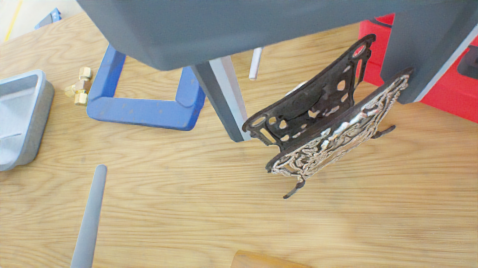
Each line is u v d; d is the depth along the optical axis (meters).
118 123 0.257
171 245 0.193
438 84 0.133
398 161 0.154
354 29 0.193
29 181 0.281
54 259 0.232
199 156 0.209
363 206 0.154
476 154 0.141
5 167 0.264
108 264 0.209
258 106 0.203
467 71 0.105
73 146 0.272
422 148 0.152
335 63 0.088
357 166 0.162
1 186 0.298
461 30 0.066
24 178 0.286
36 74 0.301
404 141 0.156
